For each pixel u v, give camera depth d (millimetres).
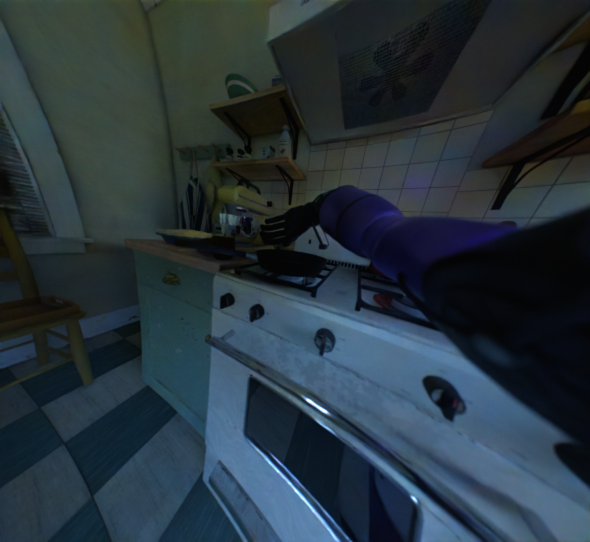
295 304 339
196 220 1317
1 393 914
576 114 432
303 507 397
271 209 885
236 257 598
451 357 237
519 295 78
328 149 858
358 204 274
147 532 566
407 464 225
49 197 1003
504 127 614
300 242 933
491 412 225
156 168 1360
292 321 344
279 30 459
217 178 1110
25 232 1009
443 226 156
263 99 761
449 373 235
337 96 604
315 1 416
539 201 601
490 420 227
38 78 972
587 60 556
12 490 654
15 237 885
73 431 764
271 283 436
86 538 568
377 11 414
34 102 956
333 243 848
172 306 642
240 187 640
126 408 828
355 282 566
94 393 890
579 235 75
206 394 635
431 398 233
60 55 1016
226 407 493
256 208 759
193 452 697
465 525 203
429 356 242
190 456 688
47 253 1029
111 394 884
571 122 452
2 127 894
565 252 70
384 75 528
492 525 205
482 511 247
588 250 62
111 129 1152
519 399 106
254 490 474
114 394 884
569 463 202
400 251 169
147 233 1377
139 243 638
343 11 418
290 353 355
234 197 624
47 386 930
